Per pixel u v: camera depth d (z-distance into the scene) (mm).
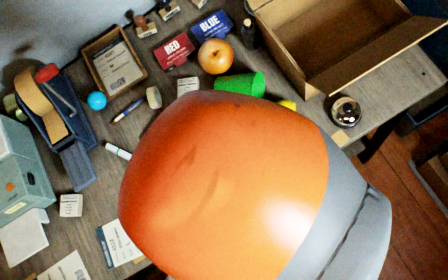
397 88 832
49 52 992
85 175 860
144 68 973
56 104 869
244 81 835
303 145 195
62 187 948
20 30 884
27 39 917
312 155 195
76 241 901
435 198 1546
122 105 972
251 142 181
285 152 186
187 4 1011
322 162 197
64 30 955
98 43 1007
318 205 189
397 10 781
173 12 998
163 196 179
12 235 885
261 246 183
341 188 199
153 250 190
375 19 882
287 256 188
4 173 857
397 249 1534
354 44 877
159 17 1020
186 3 1013
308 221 187
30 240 871
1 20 833
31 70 872
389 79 841
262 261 186
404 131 1549
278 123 196
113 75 986
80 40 1014
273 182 180
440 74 819
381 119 822
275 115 201
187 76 953
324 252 191
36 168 927
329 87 687
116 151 919
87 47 1002
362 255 191
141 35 997
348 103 803
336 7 911
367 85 849
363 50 739
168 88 956
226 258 183
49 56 1004
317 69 880
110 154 943
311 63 887
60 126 882
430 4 1528
